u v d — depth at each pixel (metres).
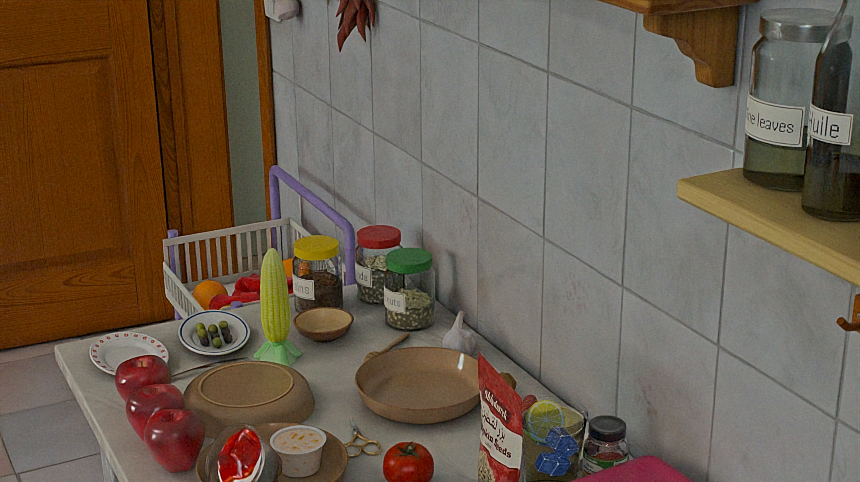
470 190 2.090
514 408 1.573
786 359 1.458
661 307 1.662
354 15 2.318
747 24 1.419
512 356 2.059
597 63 1.696
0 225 3.714
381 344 2.110
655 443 1.731
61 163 3.726
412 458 1.686
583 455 1.700
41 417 3.473
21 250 3.764
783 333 1.455
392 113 2.313
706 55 1.421
